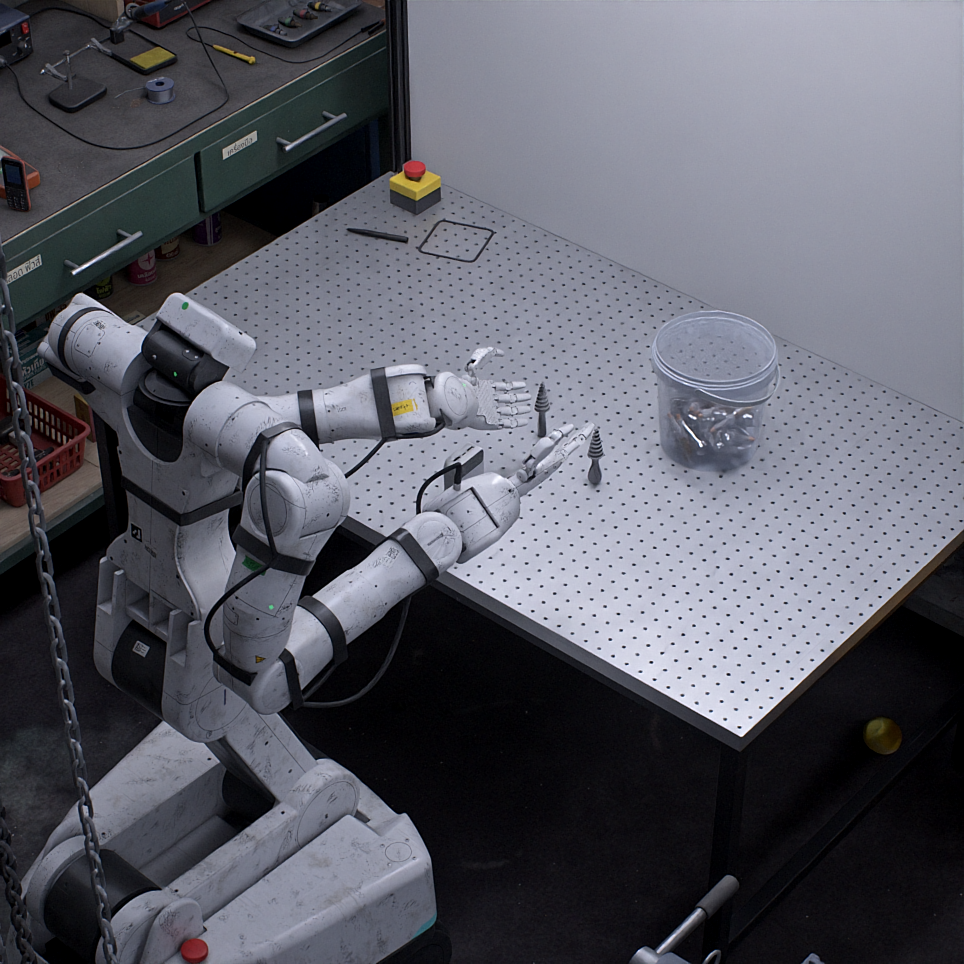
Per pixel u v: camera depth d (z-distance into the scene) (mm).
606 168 4100
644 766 4237
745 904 3705
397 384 3400
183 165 4297
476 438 3815
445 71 4248
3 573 4649
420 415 3402
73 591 4607
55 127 4319
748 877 4030
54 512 4478
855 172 3726
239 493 3147
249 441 2952
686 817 4139
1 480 4441
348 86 4578
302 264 4206
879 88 3606
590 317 4075
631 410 3871
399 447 3798
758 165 3858
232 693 3291
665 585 3538
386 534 3631
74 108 4352
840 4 3573
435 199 4350
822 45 3638
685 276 4105
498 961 3890
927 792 4180
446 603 4577
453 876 4036
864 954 3894
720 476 3741
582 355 3989
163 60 4479
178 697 3222
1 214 4090
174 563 3148
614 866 4052
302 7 4668
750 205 3916
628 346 4009
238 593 2975
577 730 4308
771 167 3841
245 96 4399
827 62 3649
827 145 3736
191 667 3193
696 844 4090
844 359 3951
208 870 3465
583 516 3663
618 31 3913
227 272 4188
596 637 3450
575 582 3544
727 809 3417
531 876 4035
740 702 3344
